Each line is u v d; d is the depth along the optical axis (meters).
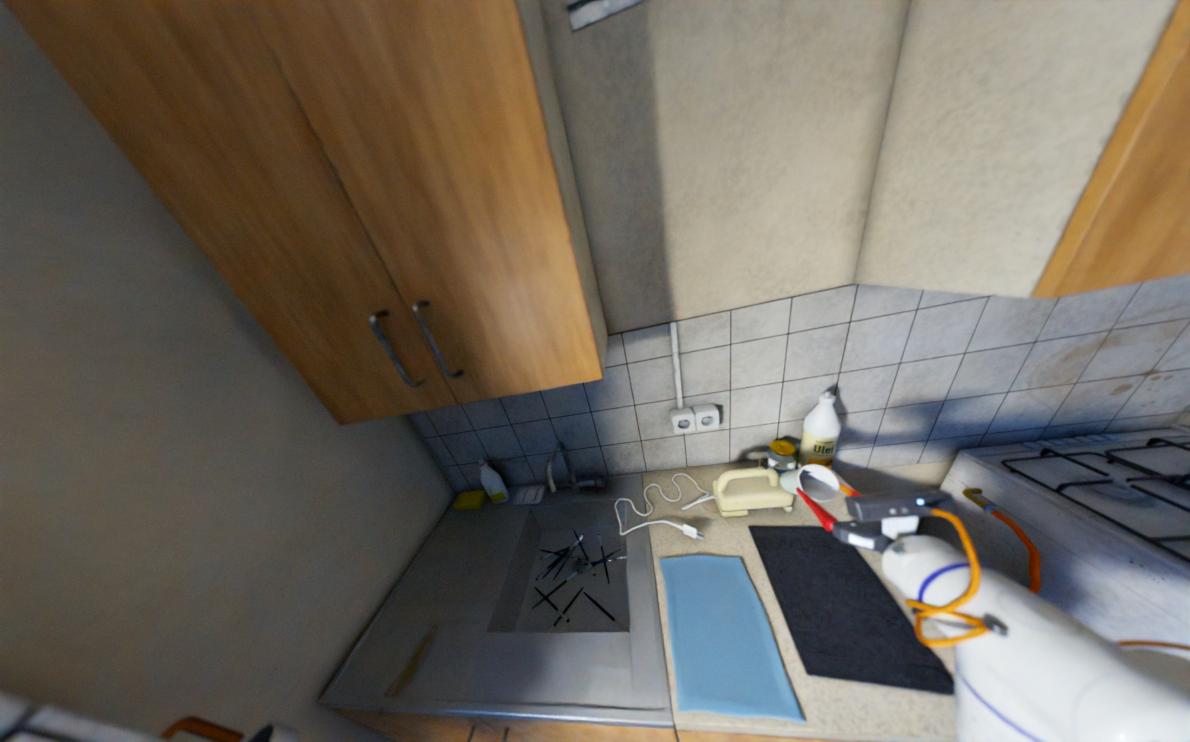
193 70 0.309
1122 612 0.560
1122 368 0.665
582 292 0.390
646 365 0.766
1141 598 0.534
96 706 0.369
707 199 0.579
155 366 0.460
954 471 0.824
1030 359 0.673
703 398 0.801
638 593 0.622
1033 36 0.323
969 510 0.803
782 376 0.748
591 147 0.554
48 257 0.389
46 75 0.410
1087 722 0.211
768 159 0.540
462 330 0.433
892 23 0.447
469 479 1.056
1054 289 0.340
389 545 0.802
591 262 0.612
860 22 0.449
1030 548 0.655
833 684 0.435
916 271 0.492
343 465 0.718
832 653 0.463
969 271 0.418
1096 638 0.236
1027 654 0.245
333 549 0.664
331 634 0.632
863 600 0.515
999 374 0.696
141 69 0.313
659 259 0.641
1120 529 0.560
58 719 0.224
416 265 0.391
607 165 0.566
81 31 0.301
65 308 0.394
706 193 0.574
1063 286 0.338
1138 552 0.529
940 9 0.400
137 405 0.438
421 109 0.309
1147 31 0.258
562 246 0.363
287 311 0.442
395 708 0.538
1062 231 0.327
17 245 0.370
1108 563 0.567
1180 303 0.592
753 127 0.520
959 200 0.416
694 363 0.751
